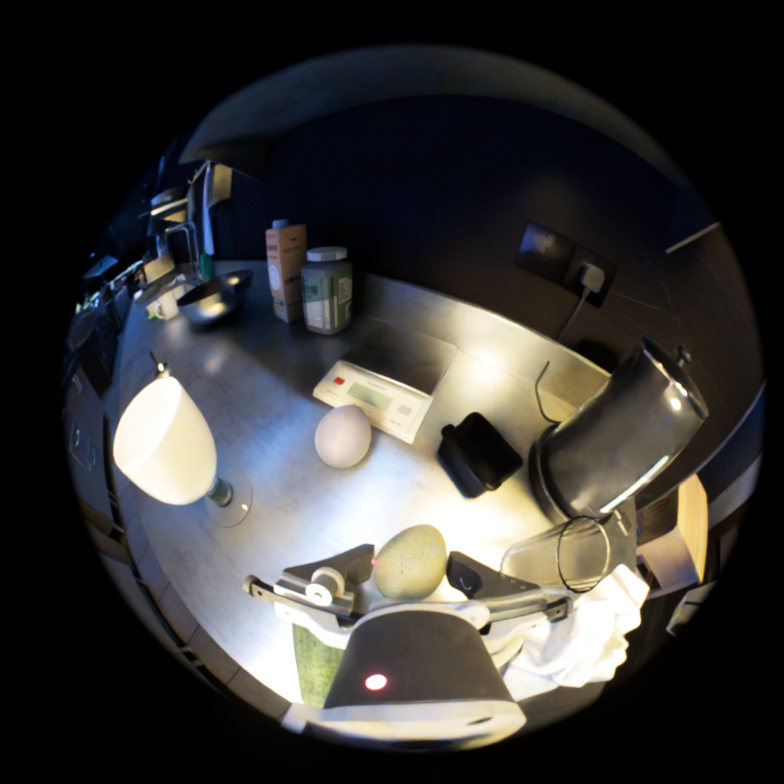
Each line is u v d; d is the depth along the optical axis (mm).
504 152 171
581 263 235
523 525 207
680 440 88
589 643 60
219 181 278
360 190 305
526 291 321
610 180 112
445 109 133
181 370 273
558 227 223
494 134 150
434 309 401
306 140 220
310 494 201
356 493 213
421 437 277
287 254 320
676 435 90
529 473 255
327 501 200
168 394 102
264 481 196
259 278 557
